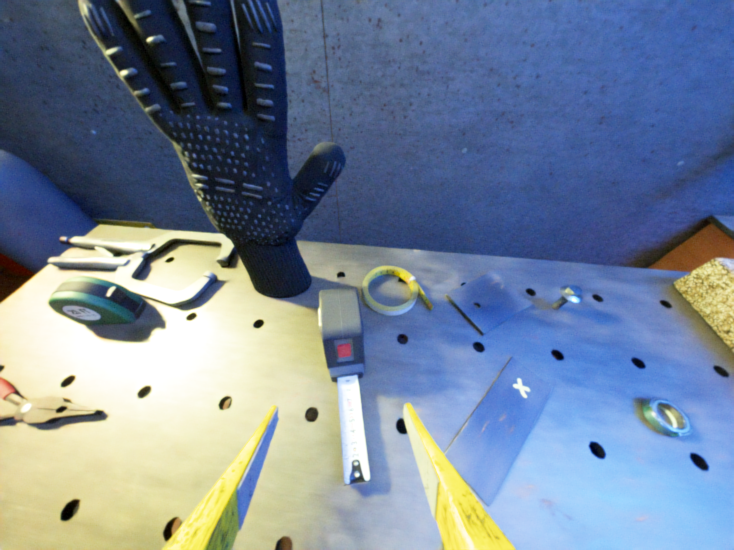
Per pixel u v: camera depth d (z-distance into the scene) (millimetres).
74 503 220
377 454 239
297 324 332
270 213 244
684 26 311
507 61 359
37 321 332
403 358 302
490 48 351
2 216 474
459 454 237
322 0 332
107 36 155
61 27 383
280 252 292
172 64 162
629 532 204
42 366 292
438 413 263
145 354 303
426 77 385
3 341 312
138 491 220
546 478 228
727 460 236
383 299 359
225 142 194
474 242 641
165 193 627
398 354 305
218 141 193
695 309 349
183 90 173
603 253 620
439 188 532
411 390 278
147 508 213
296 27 356
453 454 237
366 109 429
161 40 153
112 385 279
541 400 268
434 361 300
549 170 475
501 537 86
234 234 265
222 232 270
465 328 329
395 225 625
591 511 213
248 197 229
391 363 298
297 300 357
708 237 520
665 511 212
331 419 259
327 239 693
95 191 647
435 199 554
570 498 218
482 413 260
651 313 346
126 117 485
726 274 319
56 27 384
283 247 290
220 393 275
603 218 543
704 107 372
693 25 310
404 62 374
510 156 463
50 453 237
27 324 329
